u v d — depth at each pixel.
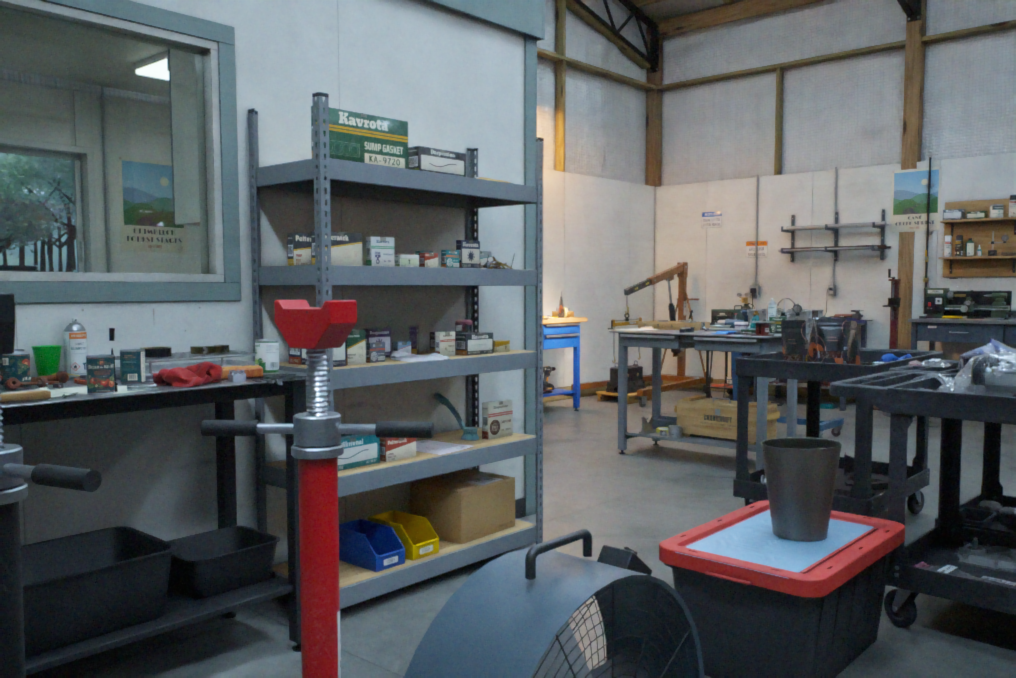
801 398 9.179
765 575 2.402
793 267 9.150
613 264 9.646
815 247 8.884
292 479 2.753
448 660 1.356
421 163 3.340
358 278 3.024
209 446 3.100
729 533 2.785
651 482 5.220
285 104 3.272
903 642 2.869
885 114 8.550
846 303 8.801
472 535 3.606
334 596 1.002
